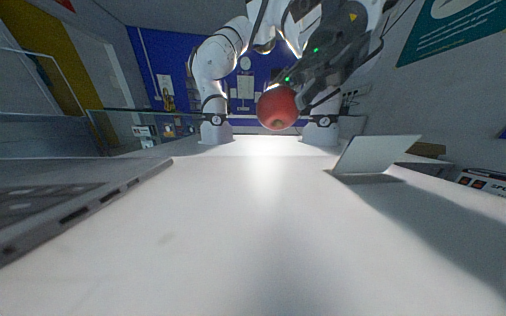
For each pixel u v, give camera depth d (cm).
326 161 24.1
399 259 7.9
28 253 8.2
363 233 9.3
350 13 15.7
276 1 39.1
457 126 76.0
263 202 12.1
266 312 5.6
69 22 171.7
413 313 5.9
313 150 42.7
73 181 13.2
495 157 66.9
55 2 159.9
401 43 101.3
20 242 7.9
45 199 10.5
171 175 17.4
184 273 6.8
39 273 7.2
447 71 80.1
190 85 262.1
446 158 79.3
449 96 78.8
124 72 225.2
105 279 6.7
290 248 8.0
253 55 257.6
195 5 183.1
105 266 7.3
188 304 5.8
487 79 69.2
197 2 178.6
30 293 6.6
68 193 11.2
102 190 11.6
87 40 268.5
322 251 8.0
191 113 121.1
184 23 216.7
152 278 6.7
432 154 74.9
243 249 7.9
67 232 9.4
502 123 65.6
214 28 224.2
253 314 5.5
